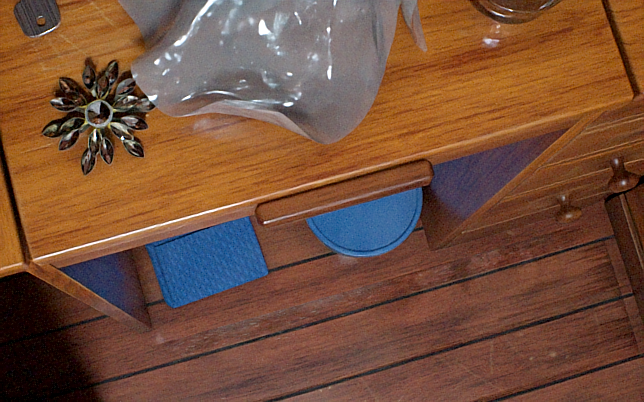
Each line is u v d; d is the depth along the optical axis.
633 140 0.897
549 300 1.366
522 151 0.869
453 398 1.340
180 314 1.343
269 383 1.334
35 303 1.337
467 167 1.063
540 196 1.100
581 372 1.354
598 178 1.092
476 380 1.345
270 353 1.340
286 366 1.338
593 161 0.947
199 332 1.340
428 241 1.365
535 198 1.105
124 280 1.150
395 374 1.342
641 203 1.287
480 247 1.373
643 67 0.623
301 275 1.358
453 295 1.362
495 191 0.984
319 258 1.363
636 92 0.625
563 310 1.364
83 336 1.333
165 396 1.325
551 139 0.790
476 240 1.375
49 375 1.323
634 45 0.625
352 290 1.357
